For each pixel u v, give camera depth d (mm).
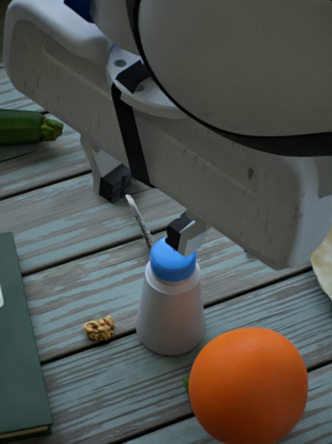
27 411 899
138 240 1048
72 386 938
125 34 473
